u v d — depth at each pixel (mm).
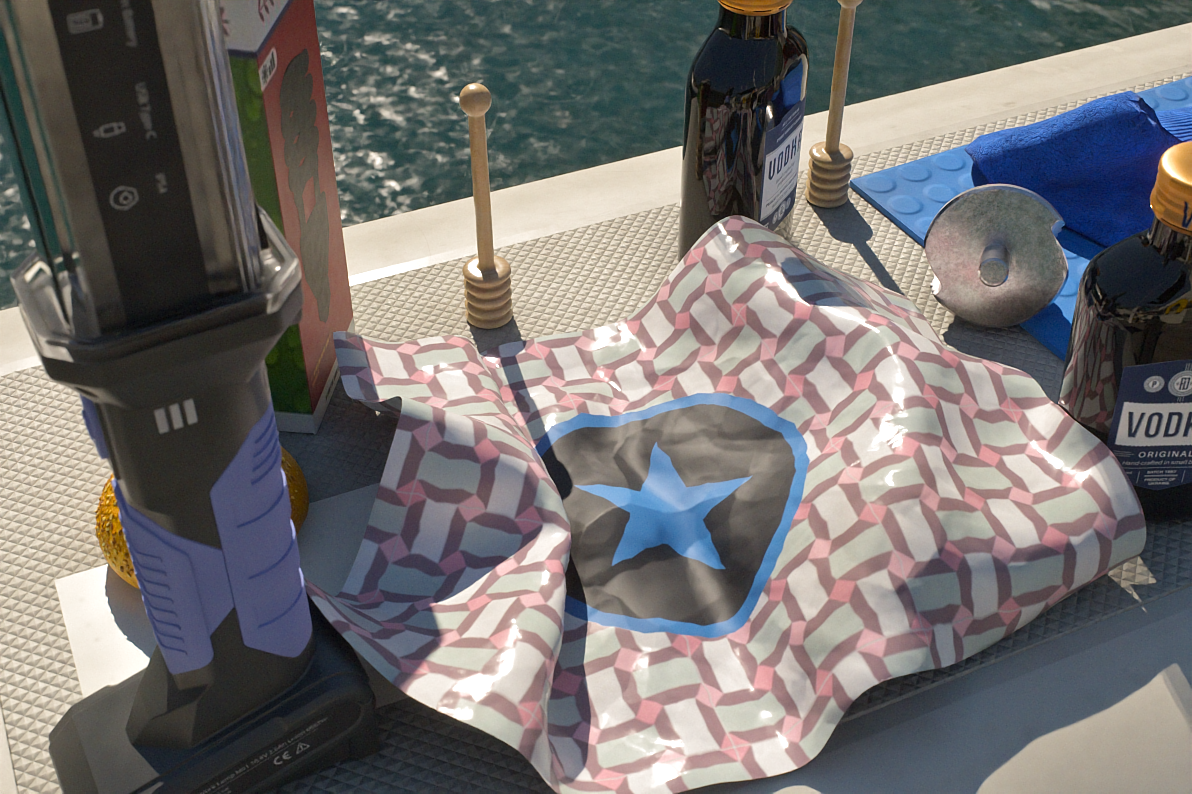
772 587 499
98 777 432
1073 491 511
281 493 402
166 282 338
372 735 463
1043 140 681
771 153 621
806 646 474
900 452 502
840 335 552
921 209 700
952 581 481
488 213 606
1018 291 620
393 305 649
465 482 512
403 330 635
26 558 534
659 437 571
